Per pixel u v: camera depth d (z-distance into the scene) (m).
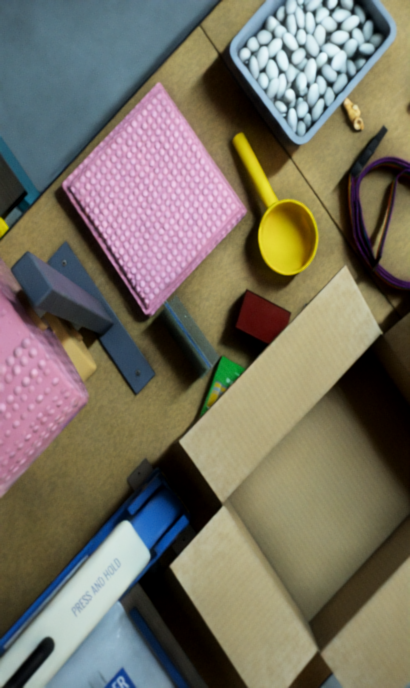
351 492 1.584
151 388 1.594
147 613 1.523
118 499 1.587
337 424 1.588
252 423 1.390
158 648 1.509
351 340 1.406
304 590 1.577
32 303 0.979
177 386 1.594
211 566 1.393
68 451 1.590
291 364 1.383
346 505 1.583
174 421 1.592
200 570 1.389
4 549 1.584
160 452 1.590
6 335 0.998
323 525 1.581
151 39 2.484
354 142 1.609
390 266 1.601
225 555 1.401
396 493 1.583
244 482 1.584
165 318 1.598
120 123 1.580
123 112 1.610
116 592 1.408
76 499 1.587
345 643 1.405
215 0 2.488
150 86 1.612
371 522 1.582
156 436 1.591
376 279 1.601
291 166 1.607
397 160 1.576
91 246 1.602
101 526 1.585
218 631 1.379
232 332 1.597
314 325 1.377
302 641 1.404
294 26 1.541
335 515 1.582
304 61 1.552
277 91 1.541
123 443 1.590
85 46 2.484
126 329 1.597
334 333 1.393
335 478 1.584
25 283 0.978
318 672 1.577
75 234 1.603
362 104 1.611
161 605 1.581
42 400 1.026
